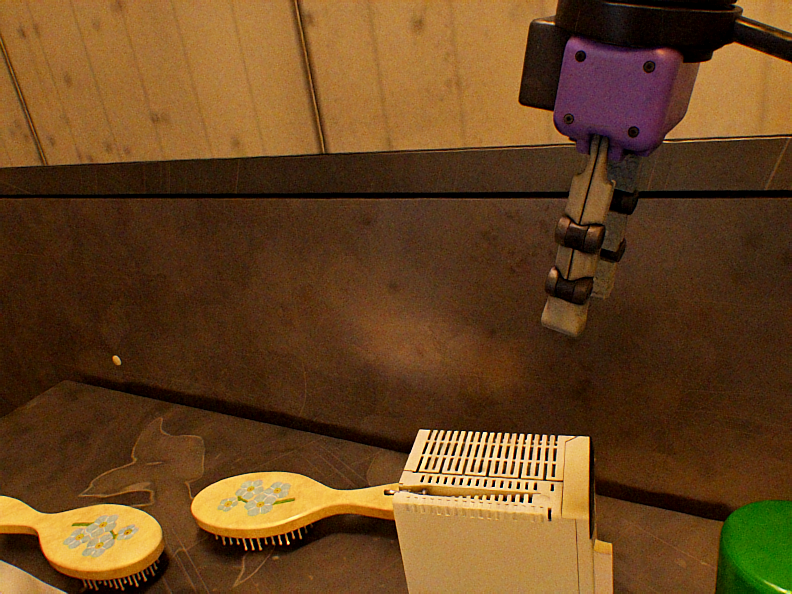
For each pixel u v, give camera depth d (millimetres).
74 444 779
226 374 778
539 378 568
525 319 550
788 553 283
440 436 436
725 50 402
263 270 674
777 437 489
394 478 636
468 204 530
